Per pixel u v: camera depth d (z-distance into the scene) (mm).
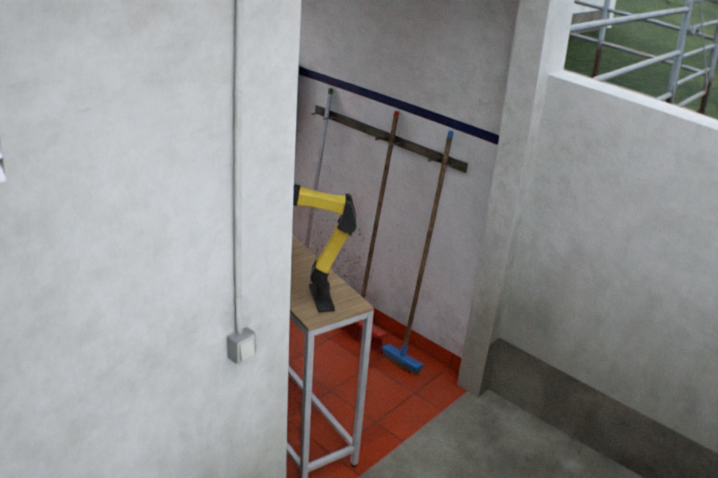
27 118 1367
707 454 2987
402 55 3610
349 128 4030
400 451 3388
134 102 1556
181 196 1760
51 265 1533
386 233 4064
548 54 2998
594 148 3009
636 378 3167
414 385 3846
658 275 2954
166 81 1602
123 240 1668
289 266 2181
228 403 2188
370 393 3762
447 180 3644
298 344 4100
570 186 3149
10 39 1277
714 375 2874
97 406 1777
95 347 1710
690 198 2755
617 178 2971
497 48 3207
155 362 1888
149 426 1953
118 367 1790
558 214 3236
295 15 1830
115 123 1537
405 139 3751
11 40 1279
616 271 3099
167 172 1700
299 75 4193
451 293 3846
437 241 3811
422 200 3802
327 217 4382
